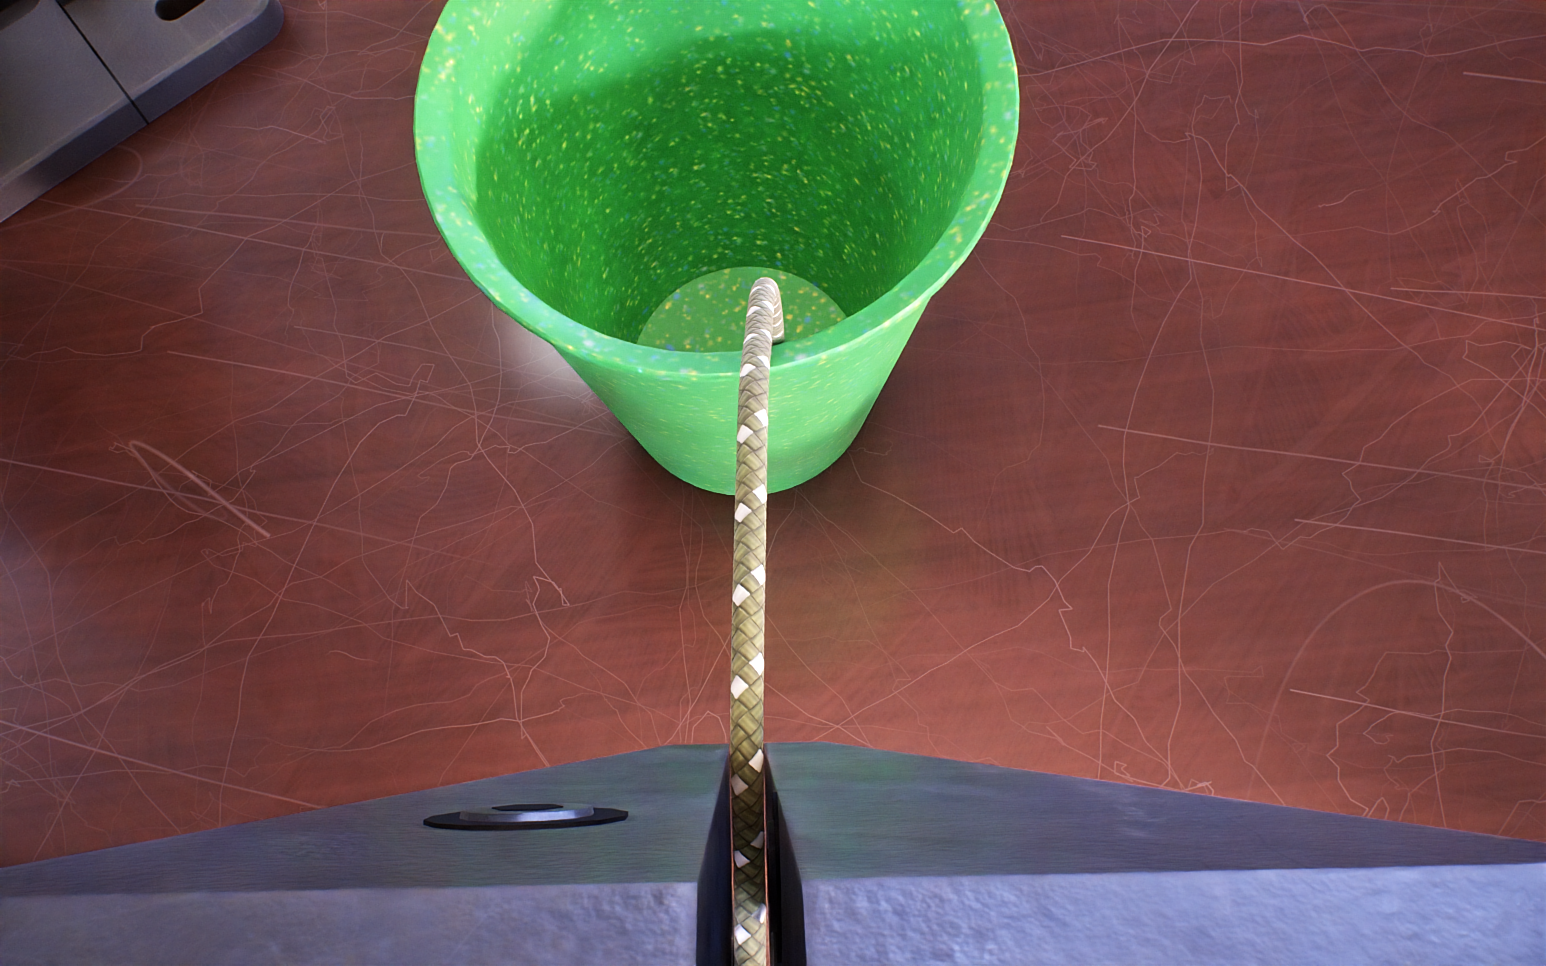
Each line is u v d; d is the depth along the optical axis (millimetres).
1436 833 53
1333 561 300
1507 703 289
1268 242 322
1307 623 296
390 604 307
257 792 297
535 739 297
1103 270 322
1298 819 58
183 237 337
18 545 316
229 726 301
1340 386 311
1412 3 339
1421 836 52
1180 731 291
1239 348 315
